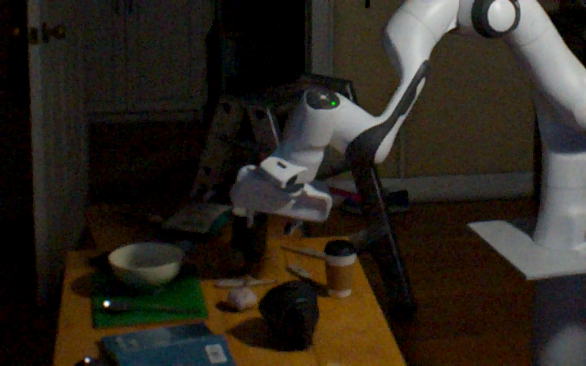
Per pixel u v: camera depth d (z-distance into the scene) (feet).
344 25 17.834
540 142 18.692
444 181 18.457
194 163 20.035
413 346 13.883
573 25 16.681
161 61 21.918
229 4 23.057
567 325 9.969
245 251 9.553
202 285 9.102
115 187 18.850
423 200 18.430
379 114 18.148
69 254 9.626
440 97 18.281
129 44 21.741
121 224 11.016
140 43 21.798
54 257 14.965
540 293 10.015
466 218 17.824
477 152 18.528
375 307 8.786
